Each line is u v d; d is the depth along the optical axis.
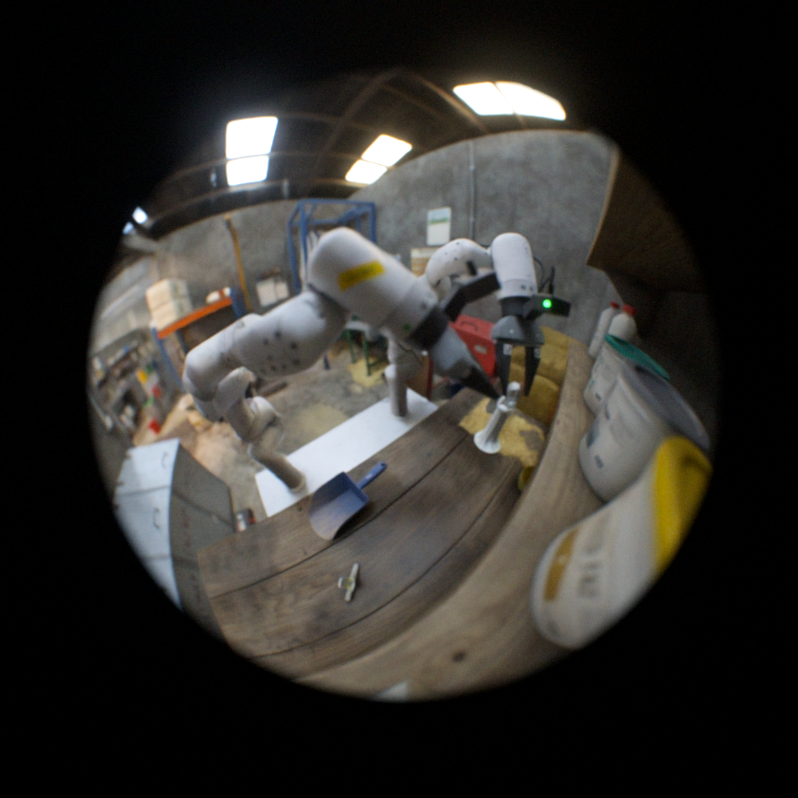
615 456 0.092
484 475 0.555
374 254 0.143
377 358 3.013
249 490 1.101
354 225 2.429
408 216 1.668
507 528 0.110
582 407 0.220
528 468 0.499
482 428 0.729
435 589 0.271
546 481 0.138
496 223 1.091
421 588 0.275
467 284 0.159
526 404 0.806
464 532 0.403
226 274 1.687
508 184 0.783
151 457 0.359
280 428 0.551
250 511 0.921
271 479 0.632
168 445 0.523
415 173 1.231
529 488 0.138
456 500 0.491
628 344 0.169
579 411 0.214
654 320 0.160
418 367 0.853
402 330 0.177
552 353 0.746
